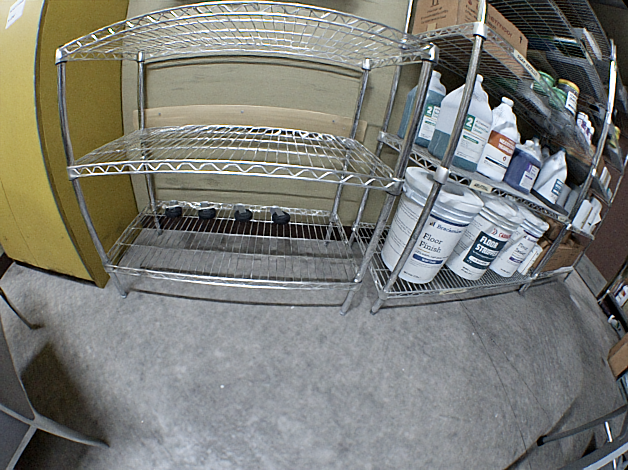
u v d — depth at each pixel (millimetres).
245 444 404
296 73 700
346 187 1018
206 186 947
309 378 600
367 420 496
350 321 797
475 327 803
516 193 561
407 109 686
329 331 751
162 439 348
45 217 423
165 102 691
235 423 449
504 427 392
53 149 348
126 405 385
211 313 731
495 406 477
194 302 752
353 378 612
